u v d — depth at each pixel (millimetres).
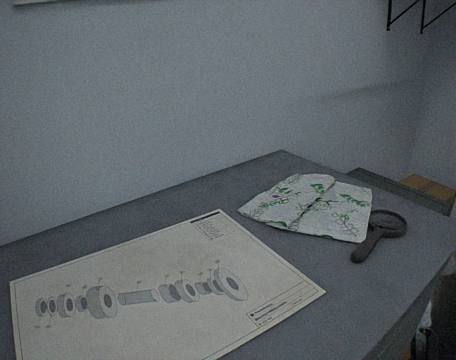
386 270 496
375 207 673
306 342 386
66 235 605
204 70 738
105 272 508
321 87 1022
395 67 1296
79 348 374
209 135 812
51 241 586
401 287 459
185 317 427
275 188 752
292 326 411
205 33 705
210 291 471
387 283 470
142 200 727
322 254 543
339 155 1225
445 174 1596
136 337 395
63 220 646
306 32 898
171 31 654
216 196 737
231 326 412
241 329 407
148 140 712
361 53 1103
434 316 766
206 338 395
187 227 624
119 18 578
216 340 392
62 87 559
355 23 1026
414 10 1262
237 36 760
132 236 603
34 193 589
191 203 711
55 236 601
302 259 534
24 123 537
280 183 774
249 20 764
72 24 530
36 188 589
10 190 557
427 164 1668
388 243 559
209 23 701
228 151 868
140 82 653
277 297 457
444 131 1538
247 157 920
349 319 414
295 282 483
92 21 550
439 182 1636
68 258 542
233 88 807
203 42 710
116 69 612
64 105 573
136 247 569
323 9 909
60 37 525
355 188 743
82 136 616
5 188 550
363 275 490
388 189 1156
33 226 607
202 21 689
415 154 1712
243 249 560
